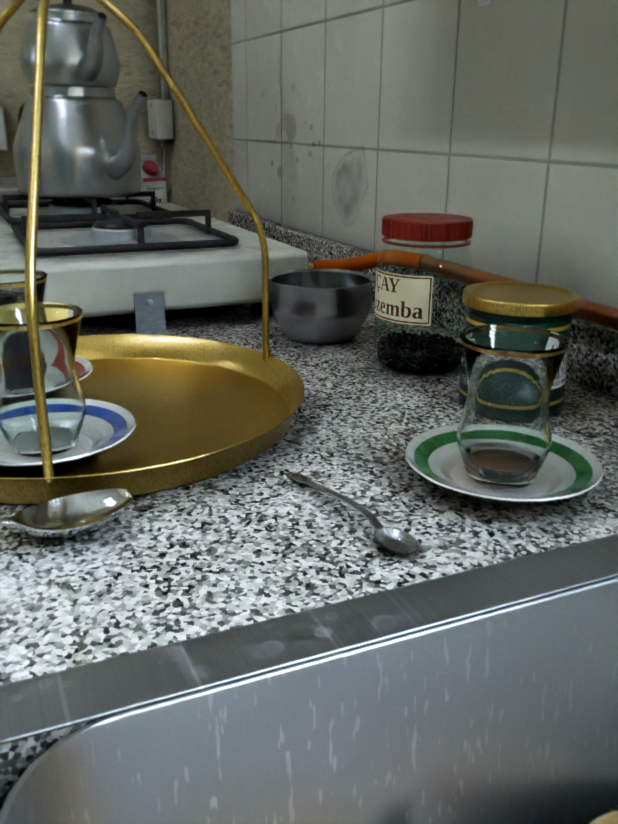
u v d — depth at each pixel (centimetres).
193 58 155.0
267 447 50.7
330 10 99.3
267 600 35.3
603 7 59.7
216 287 81.3
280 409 58.2
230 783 30.8
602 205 62.3
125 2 172.1
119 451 50.5
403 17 84.5
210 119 150.2
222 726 30.1
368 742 33.2
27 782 25.6
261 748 31.1
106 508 42.2
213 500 44.6
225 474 47.9
